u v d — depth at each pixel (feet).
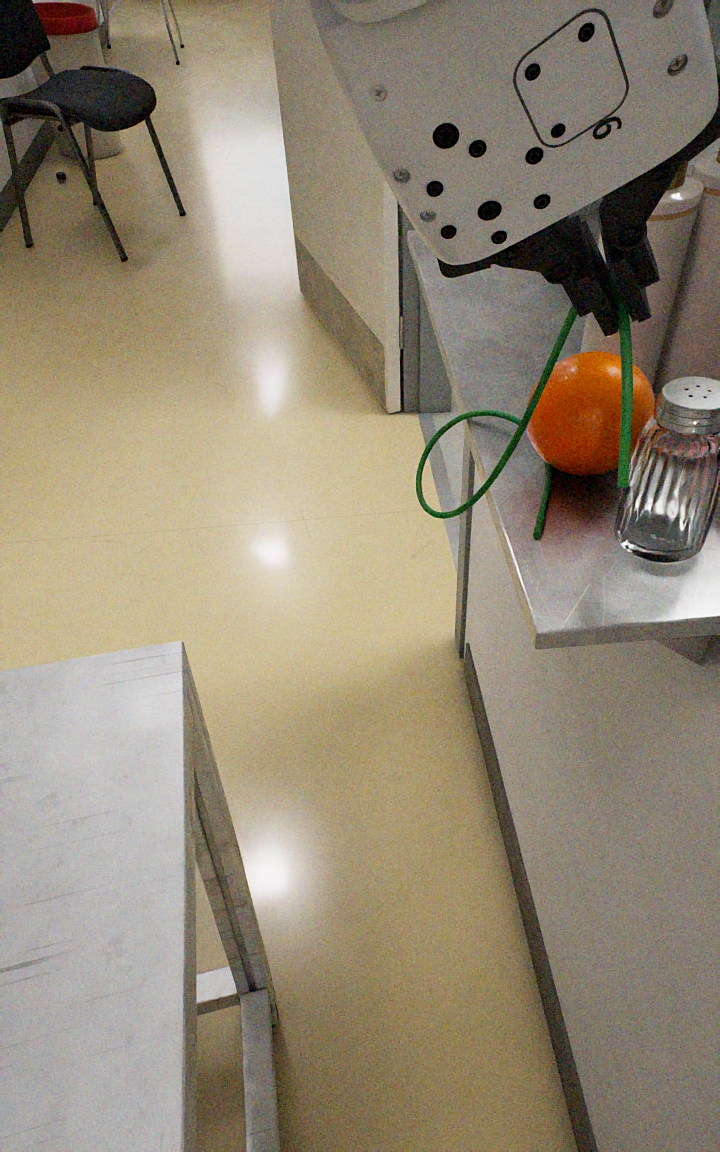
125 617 5.993
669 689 2.078
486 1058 3.830
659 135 0.893
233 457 7.497
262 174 13.244
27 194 12.629
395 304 7.232
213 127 15.068
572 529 1.675
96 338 9.284
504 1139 3.625
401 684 5.429
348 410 8.045
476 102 0.835
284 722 5.231
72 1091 1.554
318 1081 3.789
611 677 2.510
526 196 0.937
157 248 11.152
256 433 7.786
